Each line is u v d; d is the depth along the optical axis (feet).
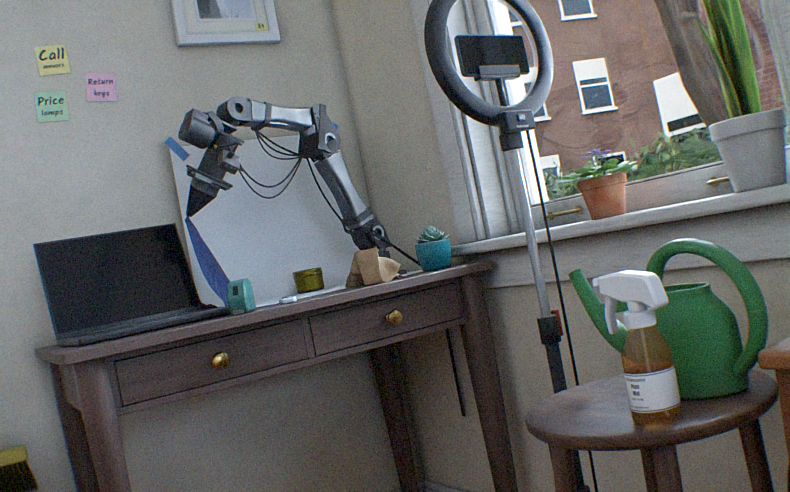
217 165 5.350
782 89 3.580
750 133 3.562
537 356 5.465
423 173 6.339
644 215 4.135
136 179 6.061
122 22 6.139
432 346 6.645
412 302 5.270
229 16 6.585
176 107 6.305
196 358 4.435
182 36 6.320
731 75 3.695
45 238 5.639
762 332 2.572
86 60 5.950
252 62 6.720
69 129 5.823
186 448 6.010
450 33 5.750
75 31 5.927
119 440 4.105
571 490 2.988
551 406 3.121
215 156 5.338
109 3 6.097
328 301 4.795
